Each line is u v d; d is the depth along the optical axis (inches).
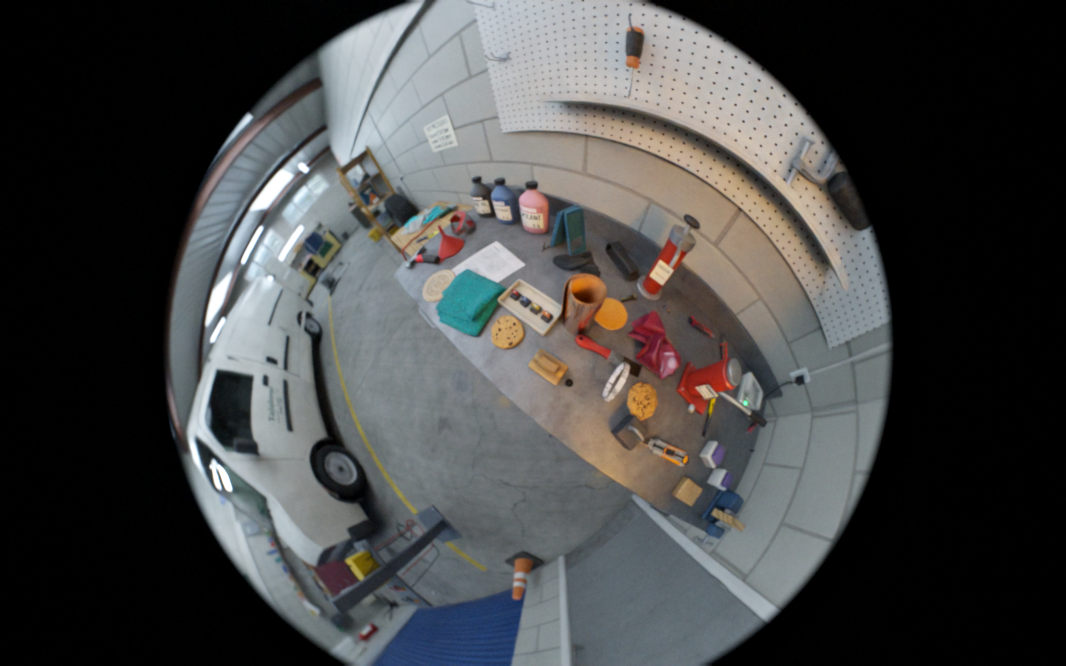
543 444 46.36
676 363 13.89
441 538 35.45
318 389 61.77
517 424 48.86
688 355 15.71
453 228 25.81
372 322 67.93
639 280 18.73
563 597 12.77
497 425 49.26
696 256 13.11
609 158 10.90
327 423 53.86
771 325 7.31
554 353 17.61
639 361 15.66
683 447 12.68
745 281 8.77
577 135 9.95
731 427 11.58
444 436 49.32
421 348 59.58
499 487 43.05
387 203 44.62
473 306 18.52
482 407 51.28
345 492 27.41
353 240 120.36
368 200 52.93
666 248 12.12
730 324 13.46
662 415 14.33
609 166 11.89
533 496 41.31
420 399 53.76
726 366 8.74
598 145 10.00
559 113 7.40
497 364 17.85
